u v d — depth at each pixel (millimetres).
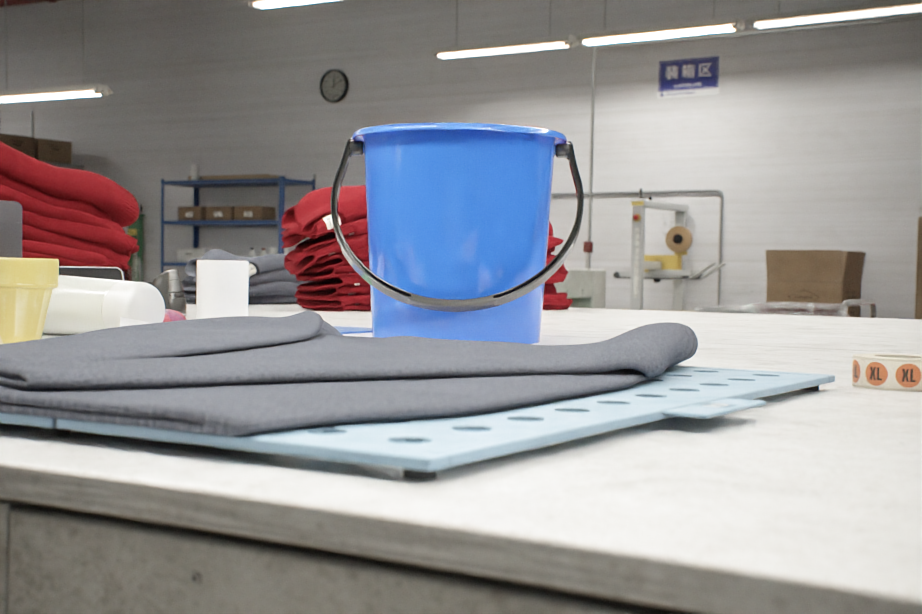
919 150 8946
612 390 870
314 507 503
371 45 11453
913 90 8961
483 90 10831
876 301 9117
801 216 9388
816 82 9315
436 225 1528
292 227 2625
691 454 656
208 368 768
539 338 1623
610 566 434
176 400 672
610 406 767
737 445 694
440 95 11067
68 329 1583
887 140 9057
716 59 9711
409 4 11221
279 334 1177
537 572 449
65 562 607
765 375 1035
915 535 468
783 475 596
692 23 9124
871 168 9118
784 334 1955
